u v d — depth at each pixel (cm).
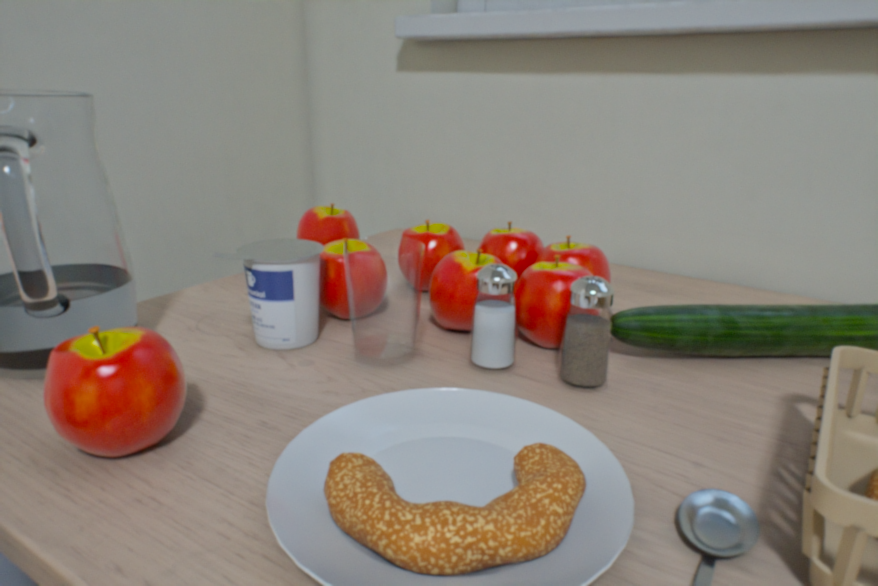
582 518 33.0
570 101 81.9
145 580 30.2
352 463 33.8
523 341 58.1
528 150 87.0
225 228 98.0
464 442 40.8
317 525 31.9
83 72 76.8
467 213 95.2
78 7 75.1
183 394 40.8
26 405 45.6
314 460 37.1
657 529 34.1
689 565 31.7
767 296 71.7
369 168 103.7
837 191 68.3
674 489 37.5
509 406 43.0
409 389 48.7
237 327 60.0
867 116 65.3
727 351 54.0
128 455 39.8
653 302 69.1
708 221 76.3
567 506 31.3
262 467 38.7
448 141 93.8
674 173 77.0
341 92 102.8
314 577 27.8
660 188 78.4
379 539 29.3
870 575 31.0
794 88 68.1
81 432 36.9
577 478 32.7
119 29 79.3
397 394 43.9
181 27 85.9
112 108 80.4
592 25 73.1
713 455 41.0
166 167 87.9
